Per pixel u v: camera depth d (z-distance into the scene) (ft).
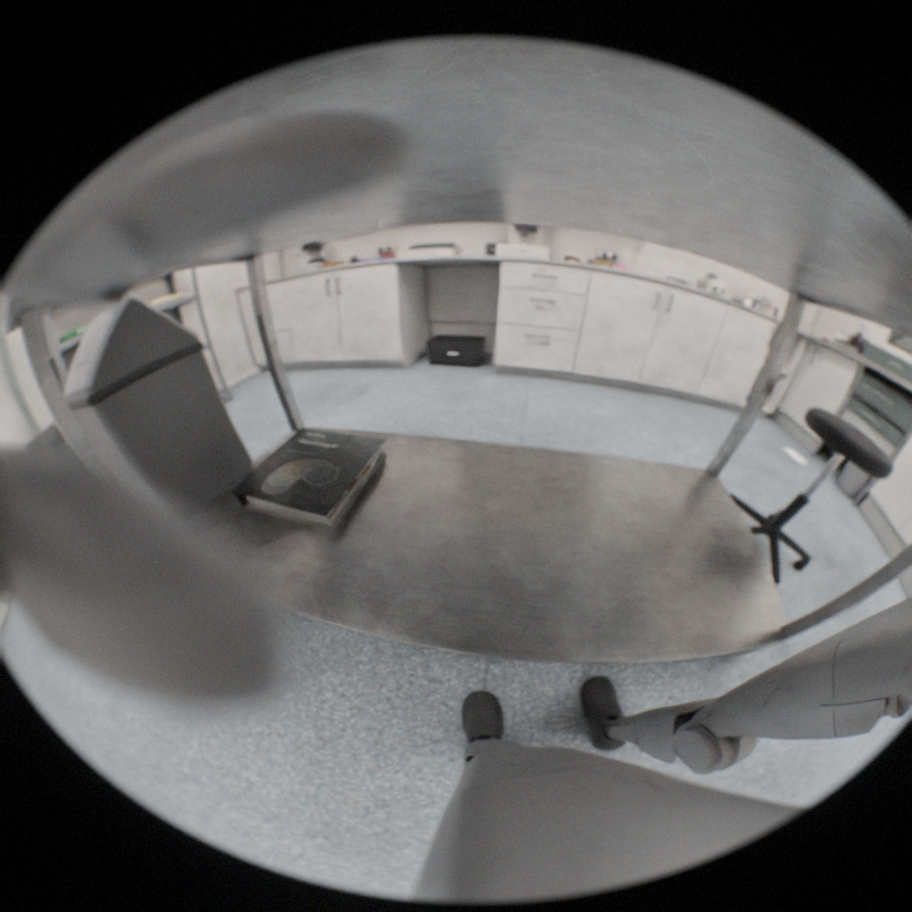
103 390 0.967
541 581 1.599
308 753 0.915
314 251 4.998
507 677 1.576
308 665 1.511
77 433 0.690
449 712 1.344
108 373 0.974
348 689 1.411
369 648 1.702
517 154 0.435
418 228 5.260
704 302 4.087
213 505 1.928
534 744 1.134
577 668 1.612
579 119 0.190
